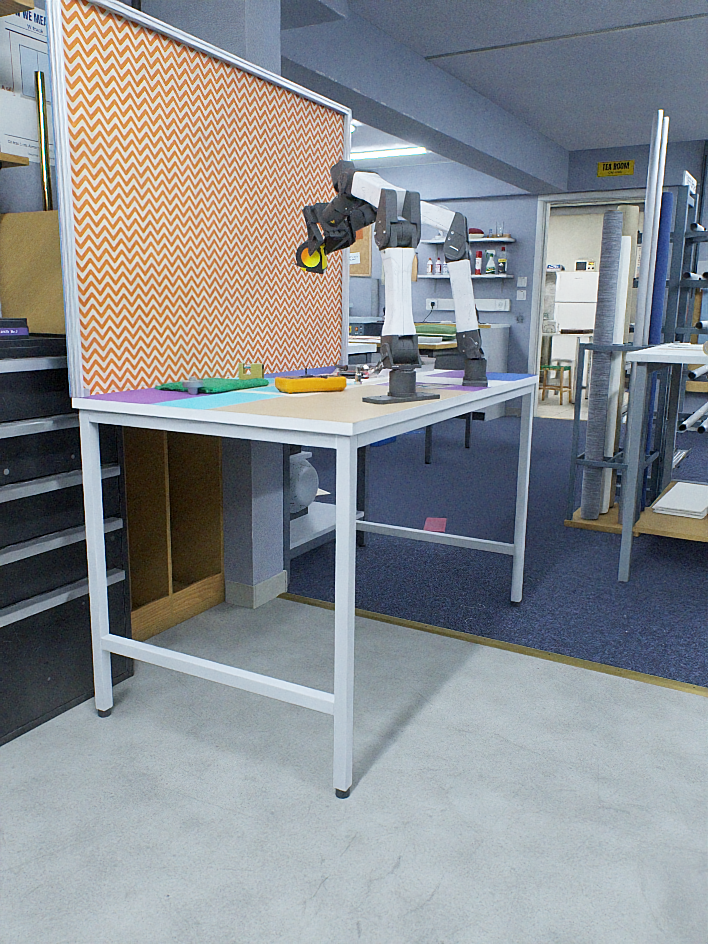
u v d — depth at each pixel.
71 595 1.943
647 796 1.701
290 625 2.573
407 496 4.333
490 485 4.627
